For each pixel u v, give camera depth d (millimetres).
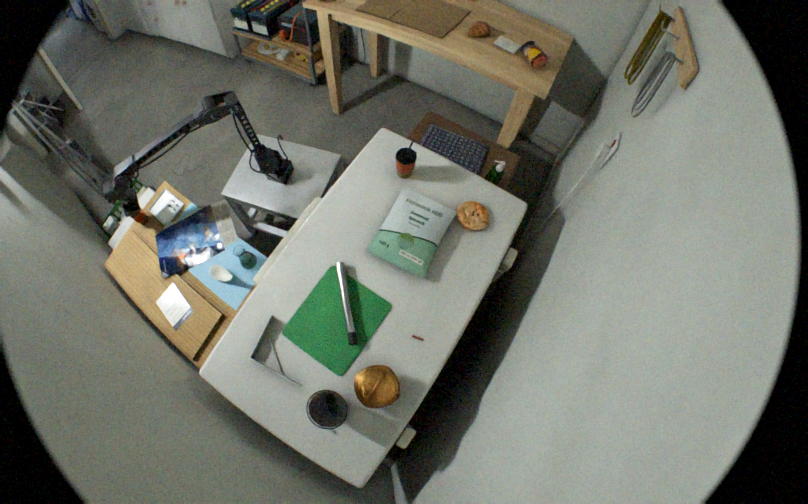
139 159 985
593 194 953
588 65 1538
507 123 1551
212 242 1244
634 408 299
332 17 1547
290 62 2326
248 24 2078
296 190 1532
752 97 253
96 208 1964
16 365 261
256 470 645
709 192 334
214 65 2492
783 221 172
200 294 1169
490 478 525
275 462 766
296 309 929
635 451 249
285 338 898
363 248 1001
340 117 2261
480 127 2271
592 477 285
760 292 183
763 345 154
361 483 761
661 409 252
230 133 2202
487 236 1028
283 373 863
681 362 262
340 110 2242
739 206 256
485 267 992
